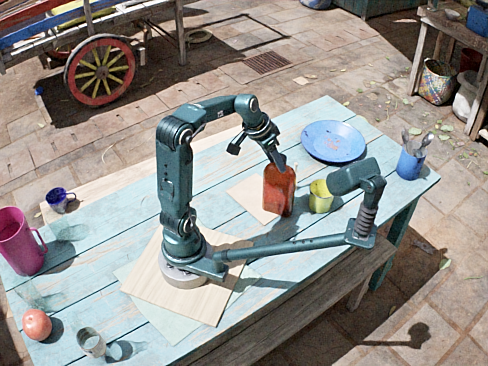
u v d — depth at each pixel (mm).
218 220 1226
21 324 948
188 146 808
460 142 2636
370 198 693
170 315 1002
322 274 1431
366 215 718
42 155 2503
